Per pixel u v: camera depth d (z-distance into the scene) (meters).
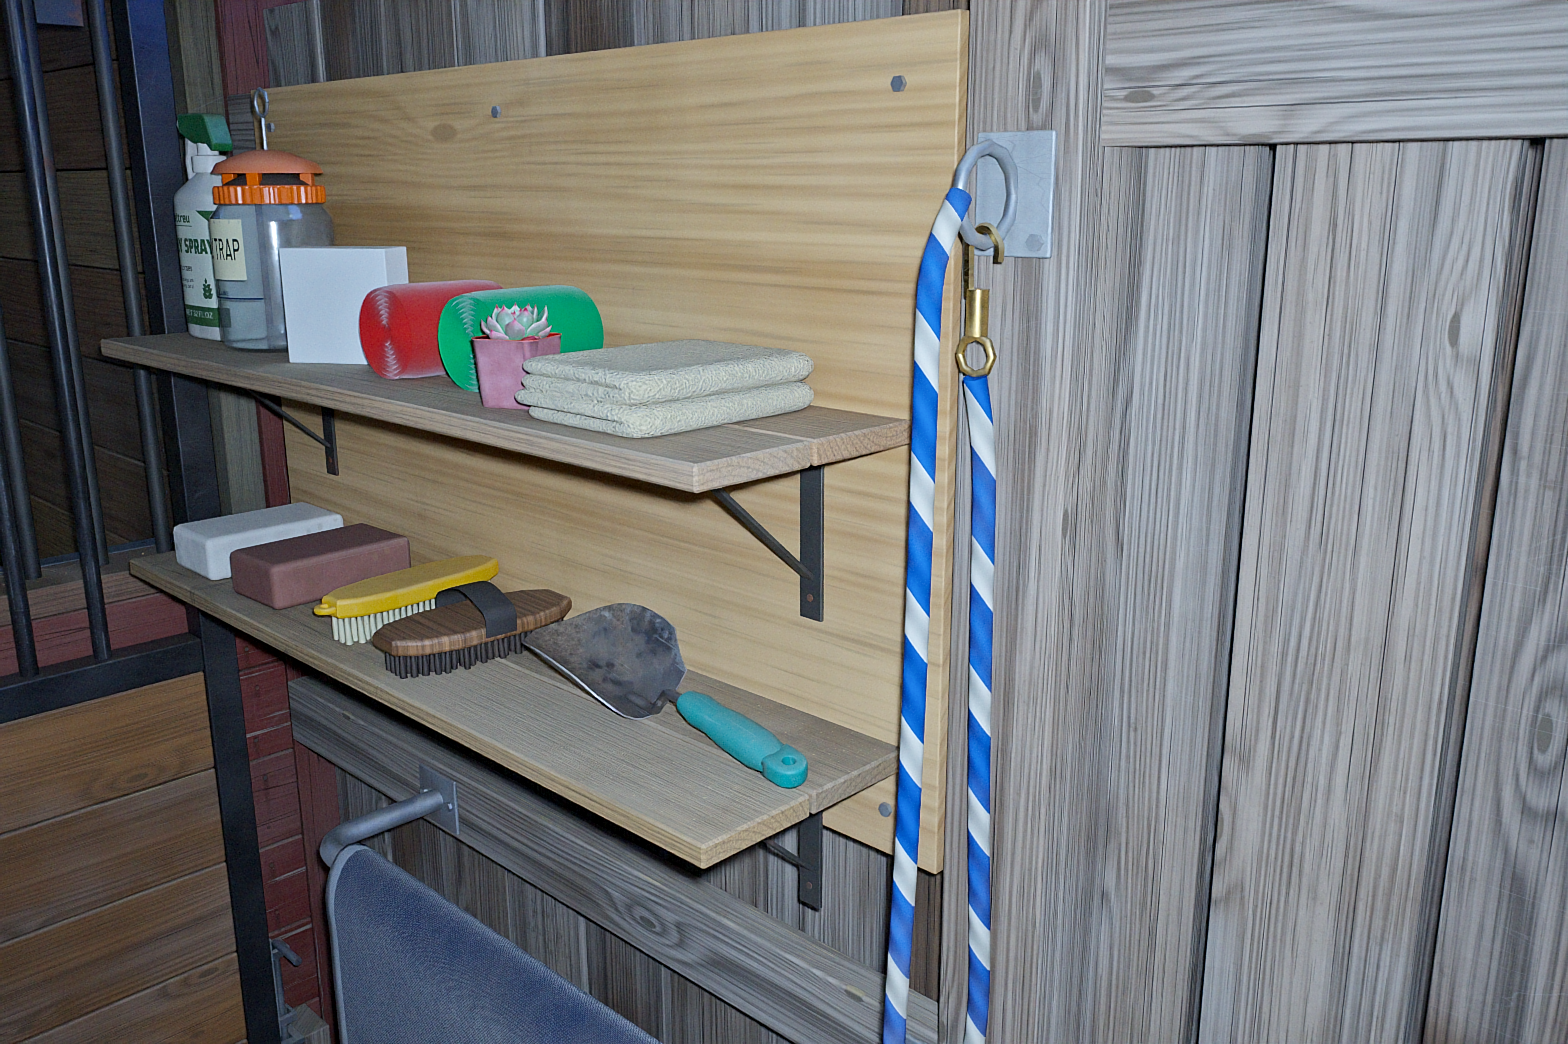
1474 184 0.748
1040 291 0.857
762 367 0.942
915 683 0.858
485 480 1.375
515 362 0.992
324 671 1.227
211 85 1.703
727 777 0.971
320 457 1.629
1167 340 0.898
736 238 1.052
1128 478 0.938
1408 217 0.776
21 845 1.603
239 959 1.838
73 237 1.989
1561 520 0.748
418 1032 1.329
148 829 1.714
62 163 1.966
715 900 1.292
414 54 1.472
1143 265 0.900
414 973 1.308
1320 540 0.848
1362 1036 0.890
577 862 1.420
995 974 0.993
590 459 0.879
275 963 1.897
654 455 0.835
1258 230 0.852
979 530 0.885
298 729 1.871
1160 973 0.996
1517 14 0.662
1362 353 0.809
